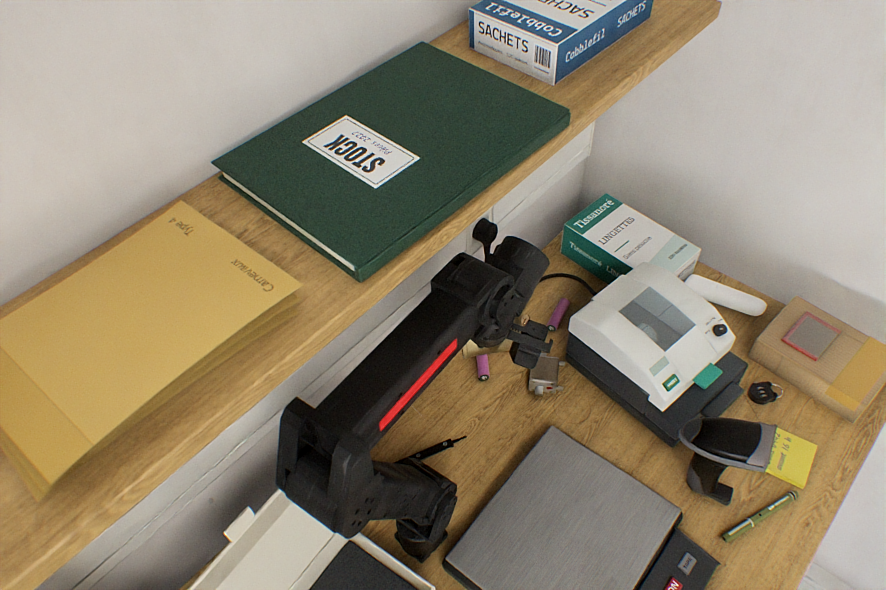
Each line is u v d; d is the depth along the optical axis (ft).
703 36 3.555
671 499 3.228
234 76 2.193
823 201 3.653
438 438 3.481
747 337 3.818
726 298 3.883
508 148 2.233
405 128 2.324
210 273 1.876
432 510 2.806
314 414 1.978
